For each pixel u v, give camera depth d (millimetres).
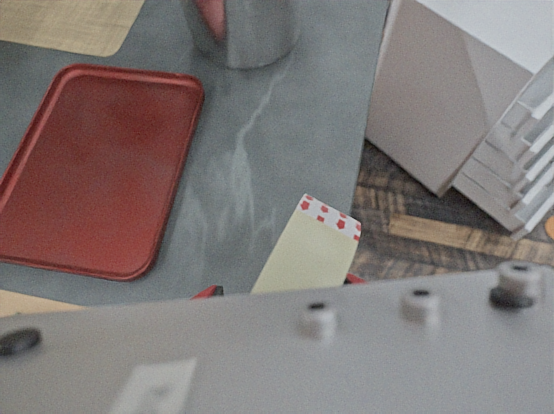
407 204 1454
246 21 469
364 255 1378
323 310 53
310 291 68
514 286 55
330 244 102
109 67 532
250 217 457
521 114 971
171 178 474
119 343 55
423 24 969
